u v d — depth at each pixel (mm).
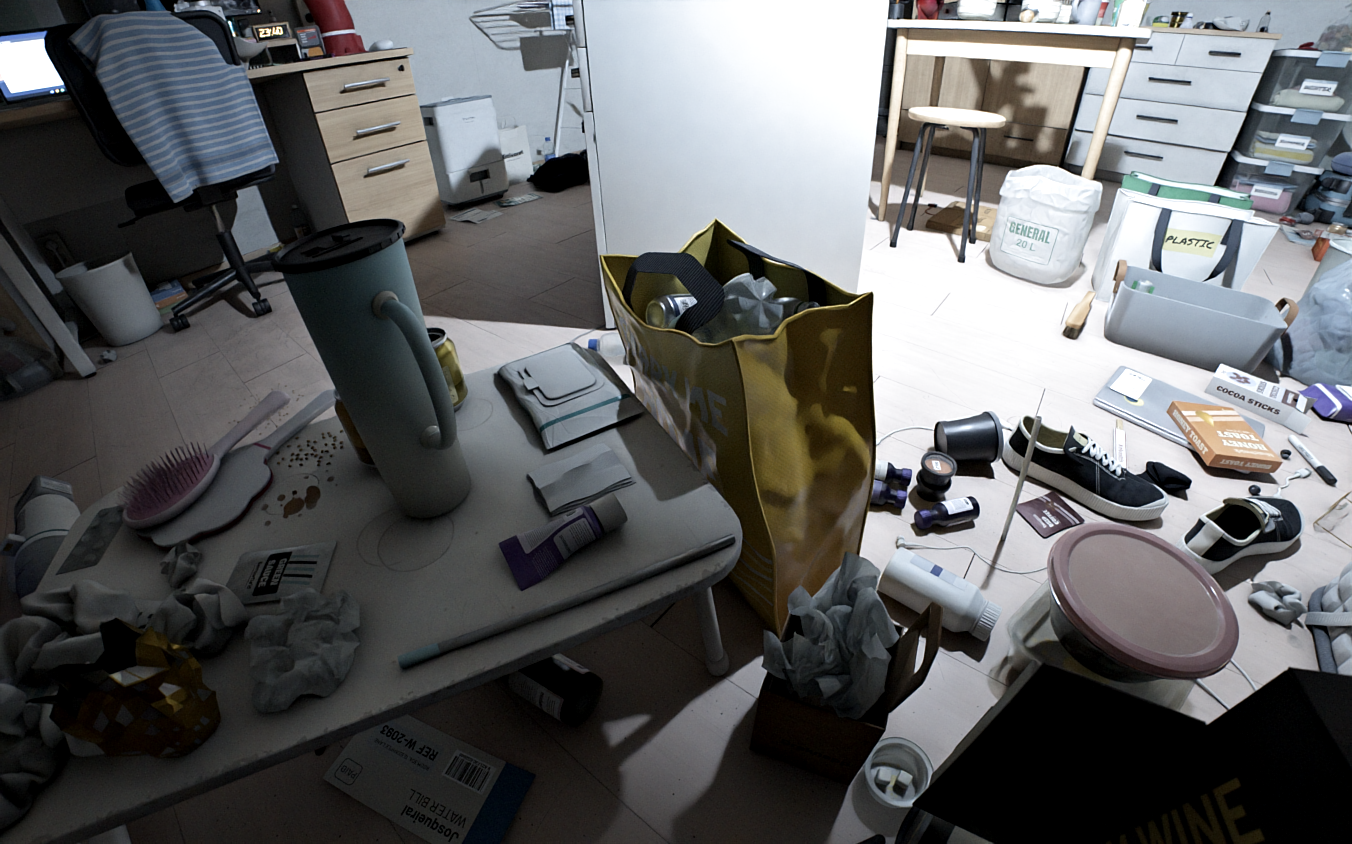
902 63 1634
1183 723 187
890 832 463
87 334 1630
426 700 345
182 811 480
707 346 486
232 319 1602
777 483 535
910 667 413
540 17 2653
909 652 433
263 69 1394
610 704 594
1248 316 1105
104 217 1611
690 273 552
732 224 1196
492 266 1762
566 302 1481
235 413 1131
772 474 531
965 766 286
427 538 461
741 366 473
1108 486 750
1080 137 2676
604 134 1054
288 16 1812
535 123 2918
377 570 432
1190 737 189
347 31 1732
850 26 958
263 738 313
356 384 381
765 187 1150
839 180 1150
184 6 1472
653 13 923
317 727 321
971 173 1493
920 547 752
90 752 281
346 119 1662
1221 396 988
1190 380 1054
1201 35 2109
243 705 331
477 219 2247
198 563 438
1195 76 2202
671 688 608
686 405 575
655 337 585
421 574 429
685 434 603
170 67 1161
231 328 1541
